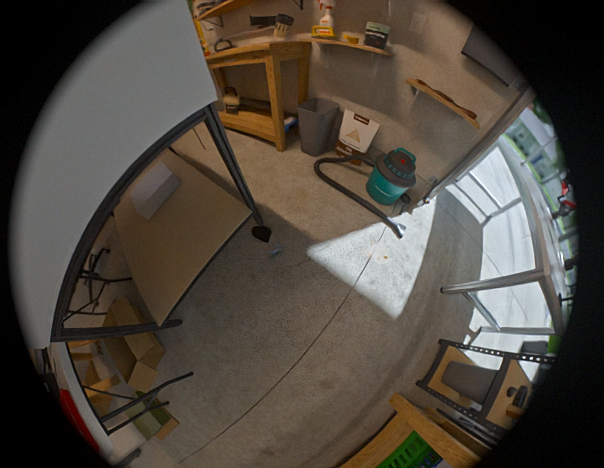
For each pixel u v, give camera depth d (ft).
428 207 3.458
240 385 2.245
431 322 2.474
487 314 1.702
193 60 0.479
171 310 2.109
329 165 3.926
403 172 2.442
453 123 1.493
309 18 1.138
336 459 1.413
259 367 2.394
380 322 2.601
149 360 1.921
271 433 1.809
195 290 2.909
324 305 2.779
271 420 1.948
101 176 0.497
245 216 2.588
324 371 2.339
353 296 2.809
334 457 1.449
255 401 2.119
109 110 0.311
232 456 1.442
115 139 0.458
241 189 2.041
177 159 3.343
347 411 1.968
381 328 2.558
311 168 3.891
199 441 1.541
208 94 0.778
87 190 0.441
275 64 1.794
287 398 2.151
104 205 0.642
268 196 3.611
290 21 1.053
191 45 0.376
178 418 1.757
